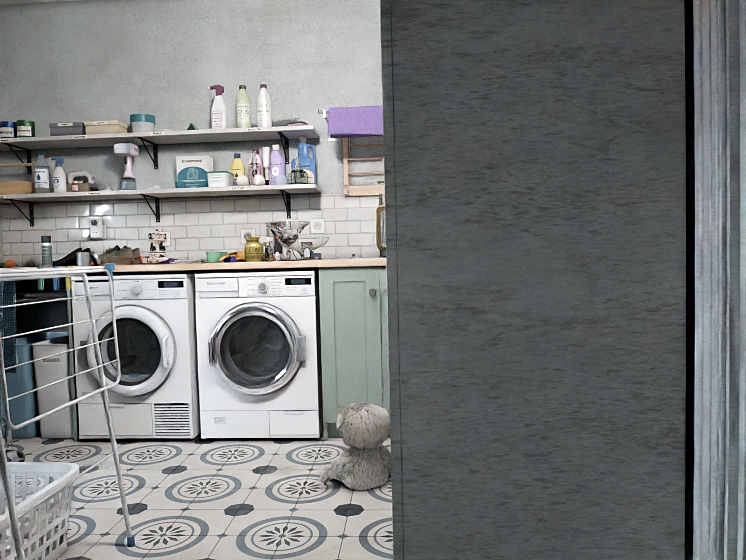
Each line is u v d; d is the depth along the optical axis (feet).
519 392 3.142
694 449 3.035
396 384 3.184
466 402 3.160
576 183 3.074
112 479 8.138
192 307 9.844
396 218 3.266
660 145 3.040
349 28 11.301
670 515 3.128
